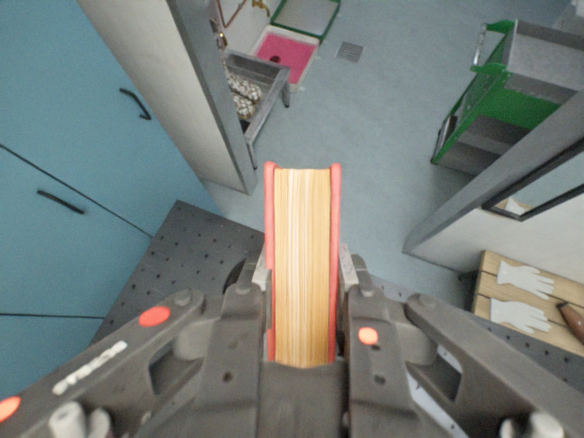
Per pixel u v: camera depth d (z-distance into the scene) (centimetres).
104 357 7.0
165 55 93.0
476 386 7.2
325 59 225.3
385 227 176.3
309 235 11.6
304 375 6.7
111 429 6.4
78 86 62.2
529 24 129.6
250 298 9.3
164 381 8.6
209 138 133.2
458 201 112.8
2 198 56.0
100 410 6.5
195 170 178.6
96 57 63.7
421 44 232.1
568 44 130.7
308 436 5.4
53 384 6.3
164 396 8.3
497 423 6.8
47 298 73.5
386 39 233.7
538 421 5.6
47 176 62.7
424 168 191.3
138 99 73.6
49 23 53.2
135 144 83.3
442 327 8.1
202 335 9.1
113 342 7.5
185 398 70.6
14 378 72.6
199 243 84.5
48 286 72.6
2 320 64.4
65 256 74.2
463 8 247.9
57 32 54.9
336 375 6.7
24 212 60.8
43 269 69.6
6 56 49.0
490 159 185.6
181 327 8.5
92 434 6.0
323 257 11.6
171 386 8.5
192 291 9.7
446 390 8.4
